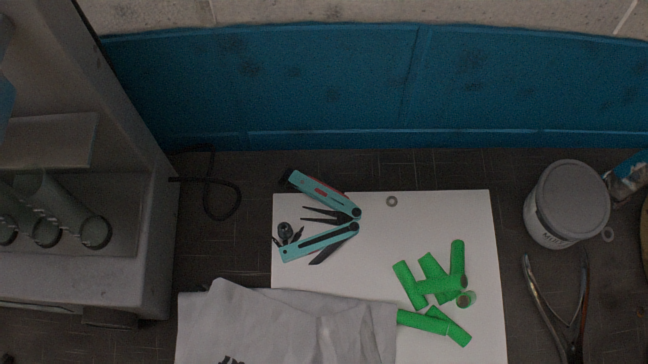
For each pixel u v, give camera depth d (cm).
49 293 49.0
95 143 47.6
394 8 46.5
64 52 33.7
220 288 56.1
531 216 60.1
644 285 58.9
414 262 61.4
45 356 56.5
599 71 54.7
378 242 62.6
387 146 74.2
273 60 54.4
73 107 41.0
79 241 50.9
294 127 68.6
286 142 72.7
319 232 63.3
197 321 56.1
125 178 53.9
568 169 58.1
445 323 55.0
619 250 61.2
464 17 47.4
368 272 61.0
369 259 61.7
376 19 48.6
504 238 62.5
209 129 68.7
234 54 53.2
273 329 56.6
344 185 66.0
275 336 56.4
